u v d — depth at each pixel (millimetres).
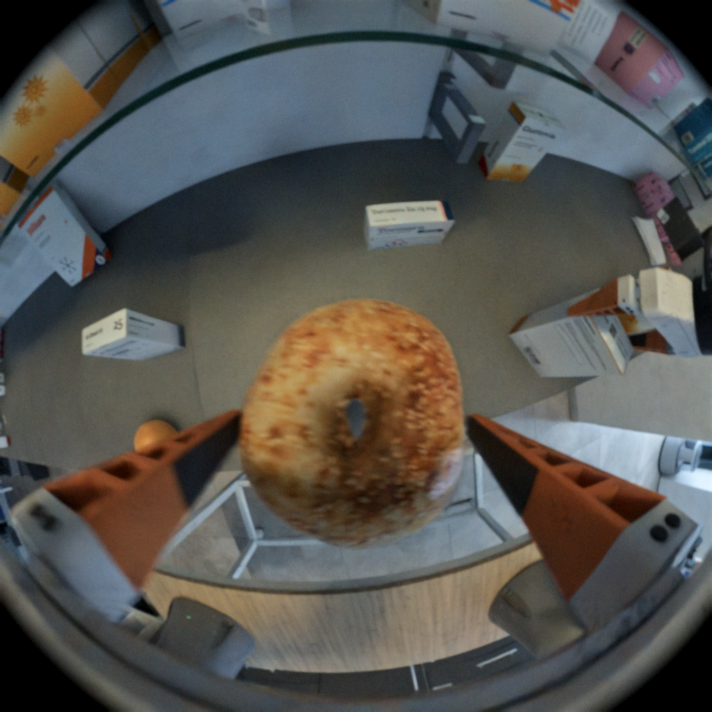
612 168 382
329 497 71
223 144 298
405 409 84
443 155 369
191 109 208
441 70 221
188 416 322
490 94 258
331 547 1172
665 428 569
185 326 333
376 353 93
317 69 209
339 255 346
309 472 74
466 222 357
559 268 356
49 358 318
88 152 166
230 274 341
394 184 360
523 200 366
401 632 353
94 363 323
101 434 312
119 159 219
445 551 1178
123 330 210
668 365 564
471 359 338
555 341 259
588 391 1101
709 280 59
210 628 289
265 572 1140
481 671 428
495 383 336
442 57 196
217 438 75
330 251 347
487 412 332
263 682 461
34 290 331
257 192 355
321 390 91
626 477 1225
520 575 361
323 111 289
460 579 370
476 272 349
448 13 52
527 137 253
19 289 281
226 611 347
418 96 275
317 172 360
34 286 322
